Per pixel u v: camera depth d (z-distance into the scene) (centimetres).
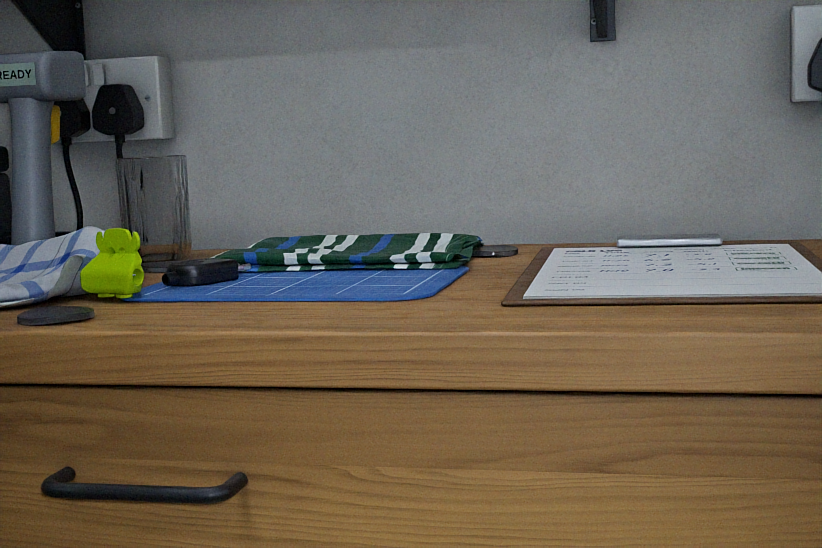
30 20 114.1
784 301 70.3
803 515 63.7
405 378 66.7
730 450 64.1
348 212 118.6
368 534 69.8
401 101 115.8
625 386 63.8
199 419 71.5
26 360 72.4
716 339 62.3
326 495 70.2
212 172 121.5
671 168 110.5
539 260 94.3
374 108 116.5
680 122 109.8
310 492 70.4
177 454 72.1
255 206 120.9
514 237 114.9
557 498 66.8
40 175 105.0
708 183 109.9
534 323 67.3
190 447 71.9
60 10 118.2
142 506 73.2
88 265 84.3
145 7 120.8
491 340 65.2
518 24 112.1
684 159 110.1
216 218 122.1
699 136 109.5
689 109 109.4
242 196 121.1
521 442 66.9
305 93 118.0
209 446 71.6
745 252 92.7
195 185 122.2
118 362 70.9
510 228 114.9
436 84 114.7
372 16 115.3
